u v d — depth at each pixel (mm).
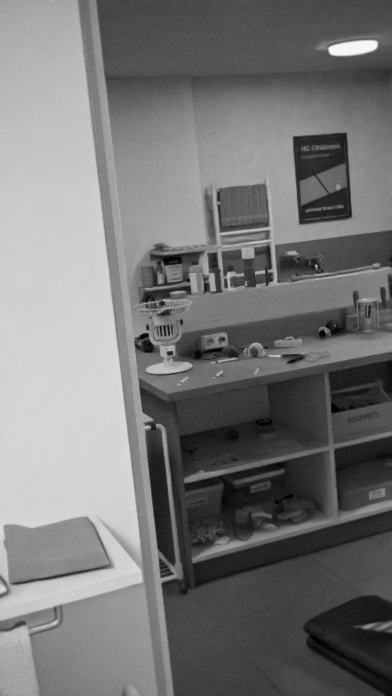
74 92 1448
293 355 3820
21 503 1508
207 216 6657
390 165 7231
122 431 1562
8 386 1471
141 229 6362
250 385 3508
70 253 1482
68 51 1436
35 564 1305
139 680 1643
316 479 3974
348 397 4179
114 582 1291
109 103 6145
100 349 1526
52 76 1431
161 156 6346
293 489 4223
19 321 1464
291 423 4127
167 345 3781
